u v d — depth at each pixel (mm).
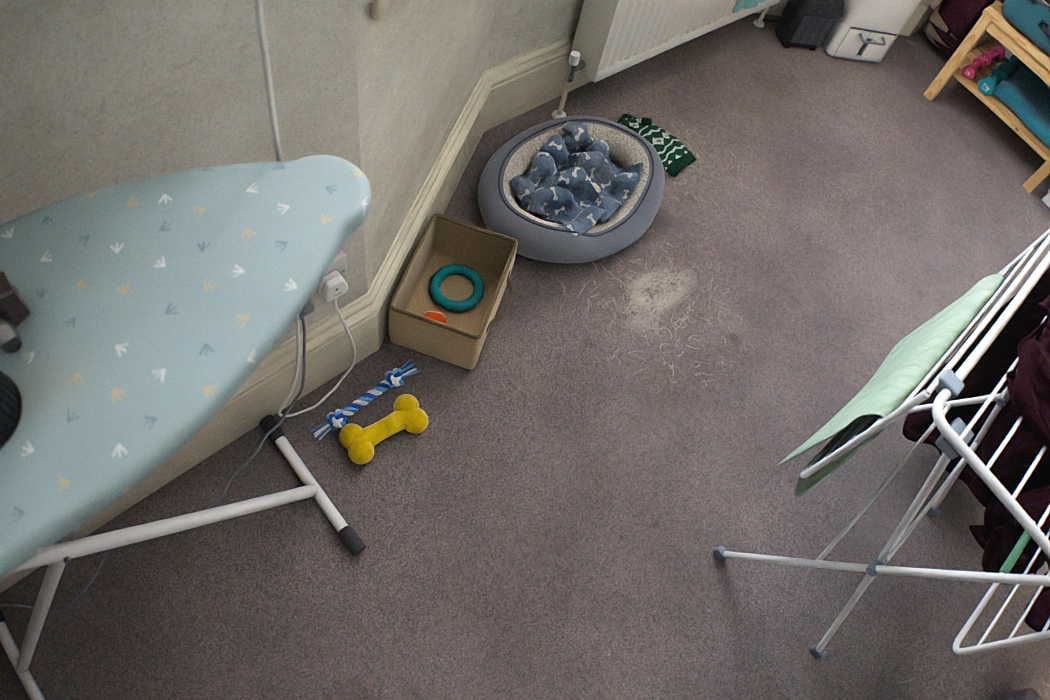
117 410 609
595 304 1769
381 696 1296
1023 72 2335
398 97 1162
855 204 2083
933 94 2393
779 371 1762
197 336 654
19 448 577
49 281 655
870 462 1682
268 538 1399
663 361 1724
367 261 1351
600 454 1591
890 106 2352
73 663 1221
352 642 1334
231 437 1461
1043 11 1913
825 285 1915
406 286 1608
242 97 834
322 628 1337
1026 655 1501
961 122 2397
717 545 1532
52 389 607
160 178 730
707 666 1408
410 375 1610
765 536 1557
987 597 1114
